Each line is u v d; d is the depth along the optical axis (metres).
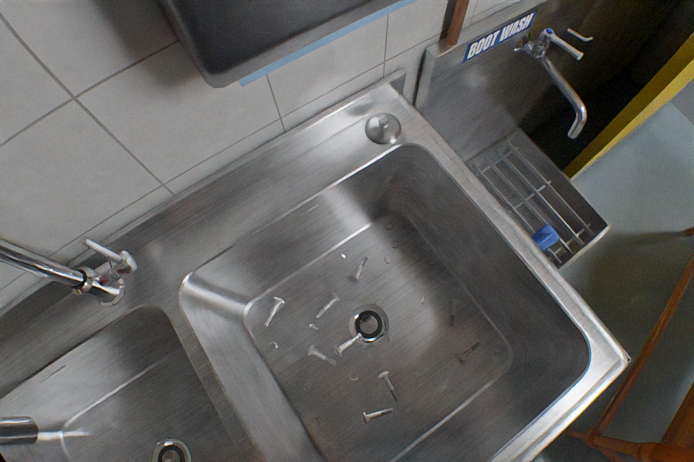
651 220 1.614
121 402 0.759
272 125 0.581
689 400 0.870
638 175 1.700
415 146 0.680
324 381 0.786
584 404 0.514
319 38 0.361
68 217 0.464
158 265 0.588
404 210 0.916
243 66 0.300
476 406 0.720
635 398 1.336
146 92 0.398
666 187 1.678
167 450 0.726
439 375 0.792
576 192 1.283
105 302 0.555
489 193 0.638
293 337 0.819
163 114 0.437
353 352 0.808
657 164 1.725
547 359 0.661
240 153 0.589
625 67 1.909
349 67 0.580
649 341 1.276
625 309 1.466
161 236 0.605
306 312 0.839
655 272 1.524
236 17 0.251
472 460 0.521
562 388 0.539
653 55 1.733
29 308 0.524
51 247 0.483
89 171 0.430
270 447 0.534
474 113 0.986
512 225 0.617
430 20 0.603
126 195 0.504
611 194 1.660
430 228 0.851
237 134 0.549
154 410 0.756
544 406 0.526
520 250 0.603
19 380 0.513
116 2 0.302
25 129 0.334
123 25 0.323
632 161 1.728
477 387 0.783
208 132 0.509
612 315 1.457
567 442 1.284
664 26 1.599
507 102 1.077
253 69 0.335
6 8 0.239
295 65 0.507
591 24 1.063
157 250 0.597
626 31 1.357
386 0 0.346
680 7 1.477
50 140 0.364
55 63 0.307
